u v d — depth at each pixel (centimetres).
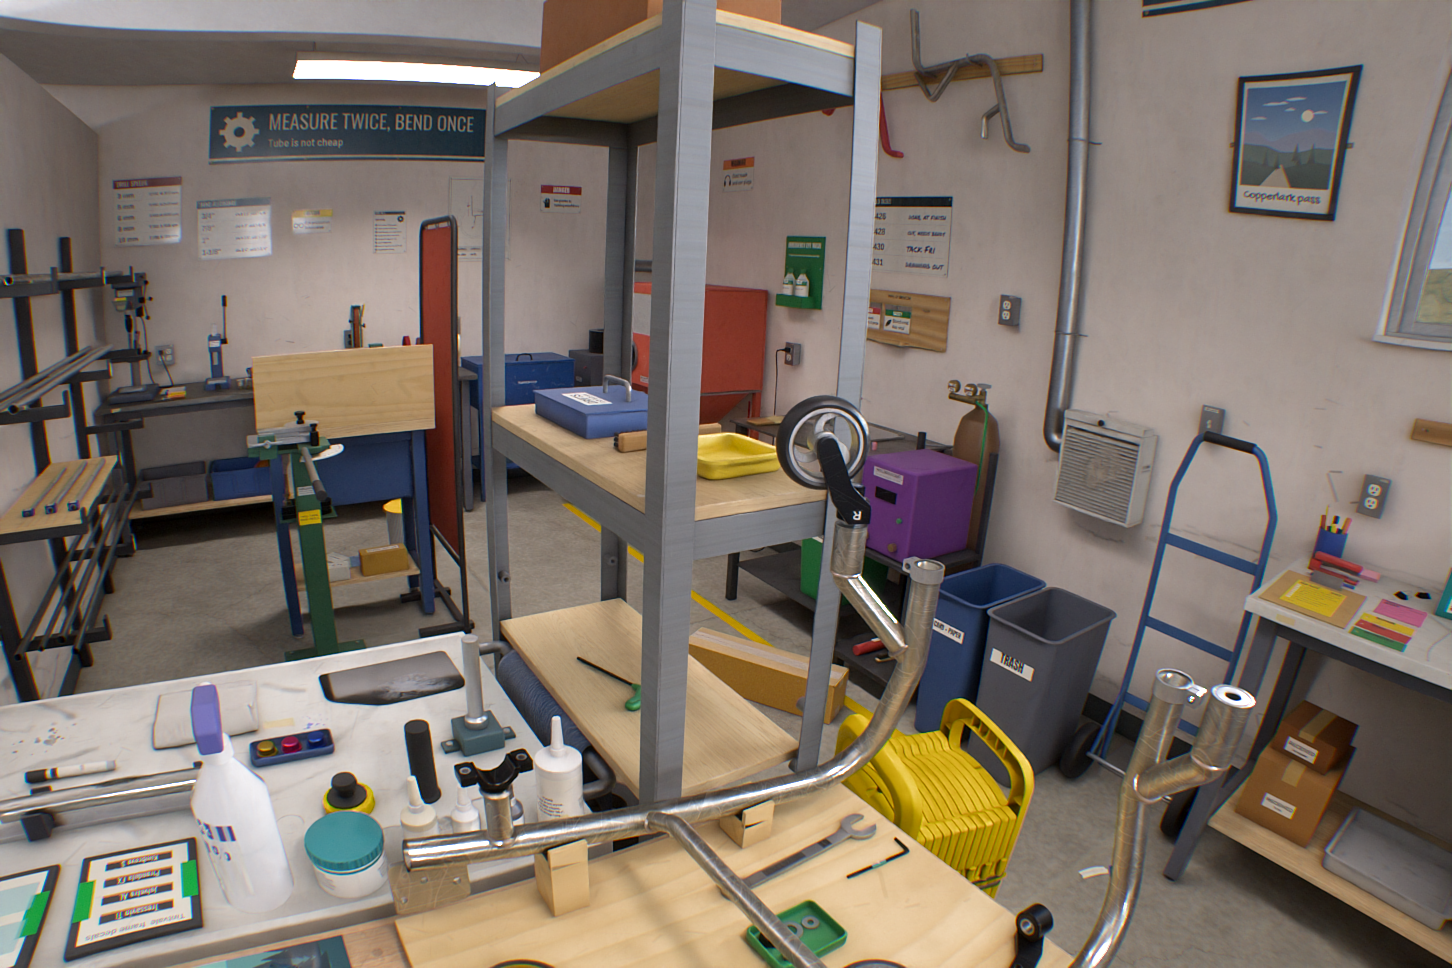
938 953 67.1
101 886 65.6
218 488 399.2
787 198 384.2
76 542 252.9
